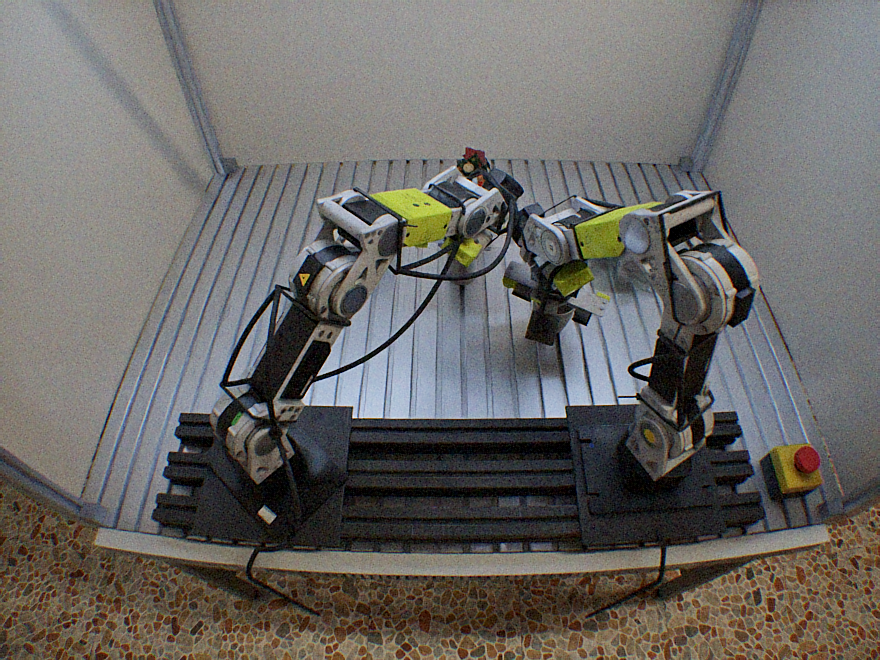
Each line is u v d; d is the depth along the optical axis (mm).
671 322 481
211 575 1036
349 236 551
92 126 722
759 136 911
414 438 719
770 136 873
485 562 650
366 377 844
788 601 1223
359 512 653
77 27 648
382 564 650
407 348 865
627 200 1103
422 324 896
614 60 990
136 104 843
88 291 740
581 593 1296
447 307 919
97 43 704
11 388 566
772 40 821
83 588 1273
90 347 745
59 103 636
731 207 1044
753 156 940
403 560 653
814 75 717
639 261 474
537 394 806
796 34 746
